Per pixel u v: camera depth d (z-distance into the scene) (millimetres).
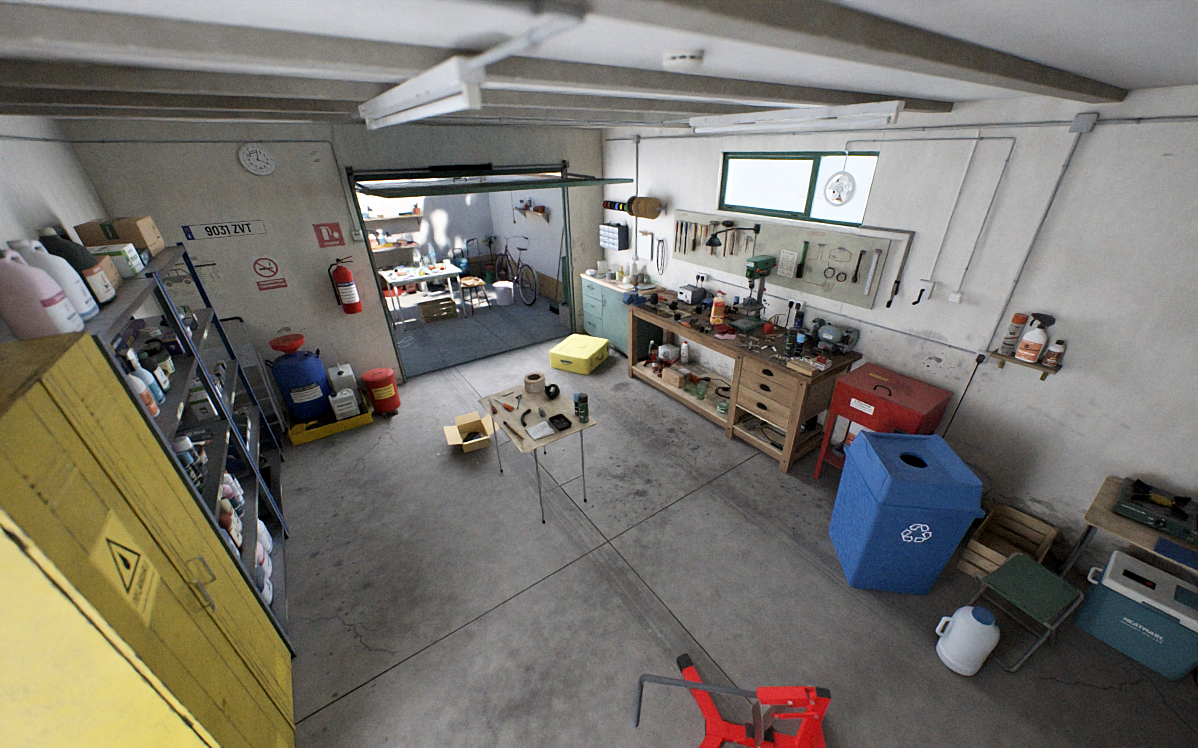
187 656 1289
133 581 1160
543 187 3597
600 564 2732
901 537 2312
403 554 2818
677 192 4433
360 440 3936
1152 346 2153
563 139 4913
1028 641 2279
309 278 4010
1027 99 2261
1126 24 886
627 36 928
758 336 3664
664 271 4935
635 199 4686
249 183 3533
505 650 2270
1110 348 2272
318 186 3798
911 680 2120
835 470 3496
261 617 1969
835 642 2286
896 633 2324
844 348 3192
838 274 3268
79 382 1227
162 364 2109
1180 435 2161
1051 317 2357
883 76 1517
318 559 2791
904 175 2797
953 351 2852
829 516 3063
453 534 2960
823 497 3229
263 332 3959
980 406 2816
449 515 3114
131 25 738
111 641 1038
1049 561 2713
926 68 1048
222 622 1580
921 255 2846
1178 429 2161
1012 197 2413
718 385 4439
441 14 761
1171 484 2232
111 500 1186
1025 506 2771
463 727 1969
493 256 8991
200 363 2354
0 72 1067
